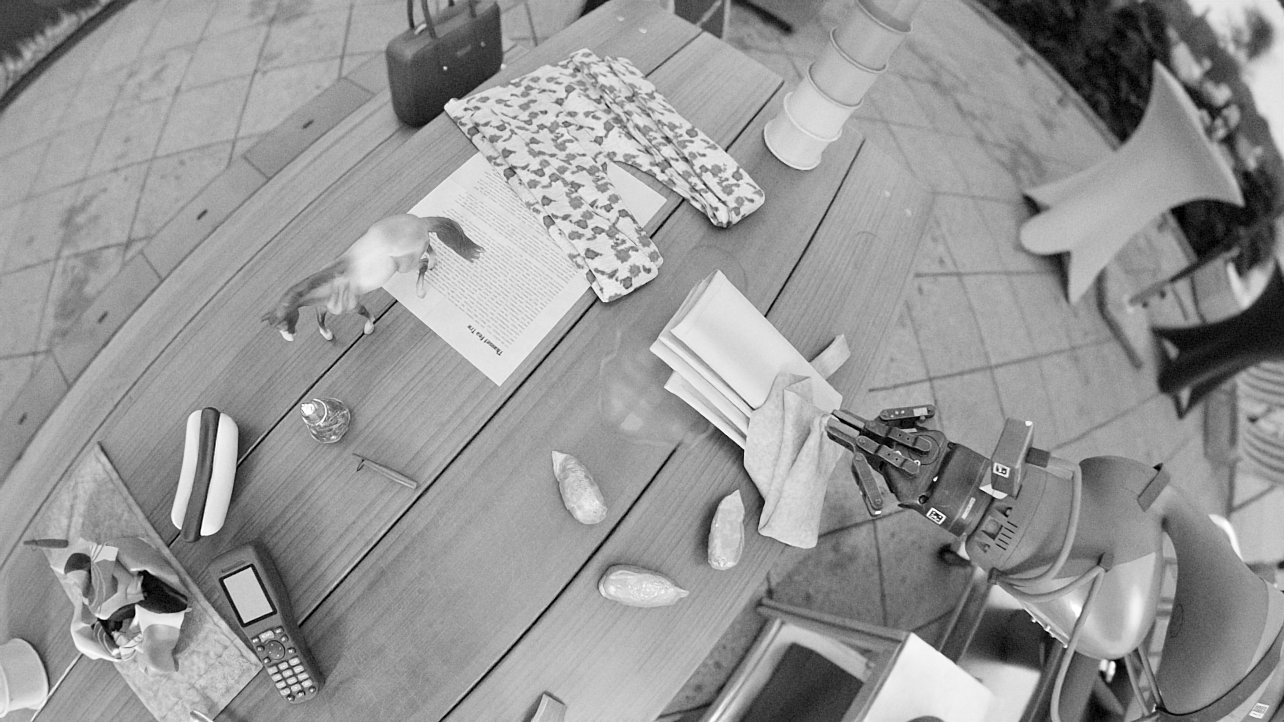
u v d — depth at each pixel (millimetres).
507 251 589
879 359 550
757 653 971
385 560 471
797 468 451
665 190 625
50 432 784
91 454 488
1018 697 741
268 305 563
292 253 586
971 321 1426
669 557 475
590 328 558
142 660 406
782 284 583
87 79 1836
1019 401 1319
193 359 538
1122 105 1871
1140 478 175
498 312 562
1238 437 866
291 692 400
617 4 772
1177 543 143
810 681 846
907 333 1401
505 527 485
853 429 408
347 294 453
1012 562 246
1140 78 1572
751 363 487
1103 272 1511
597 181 606
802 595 1136
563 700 426
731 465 507
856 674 925
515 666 438
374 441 512
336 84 1713
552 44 723
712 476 503
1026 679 757
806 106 559
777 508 462
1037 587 221
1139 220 992
